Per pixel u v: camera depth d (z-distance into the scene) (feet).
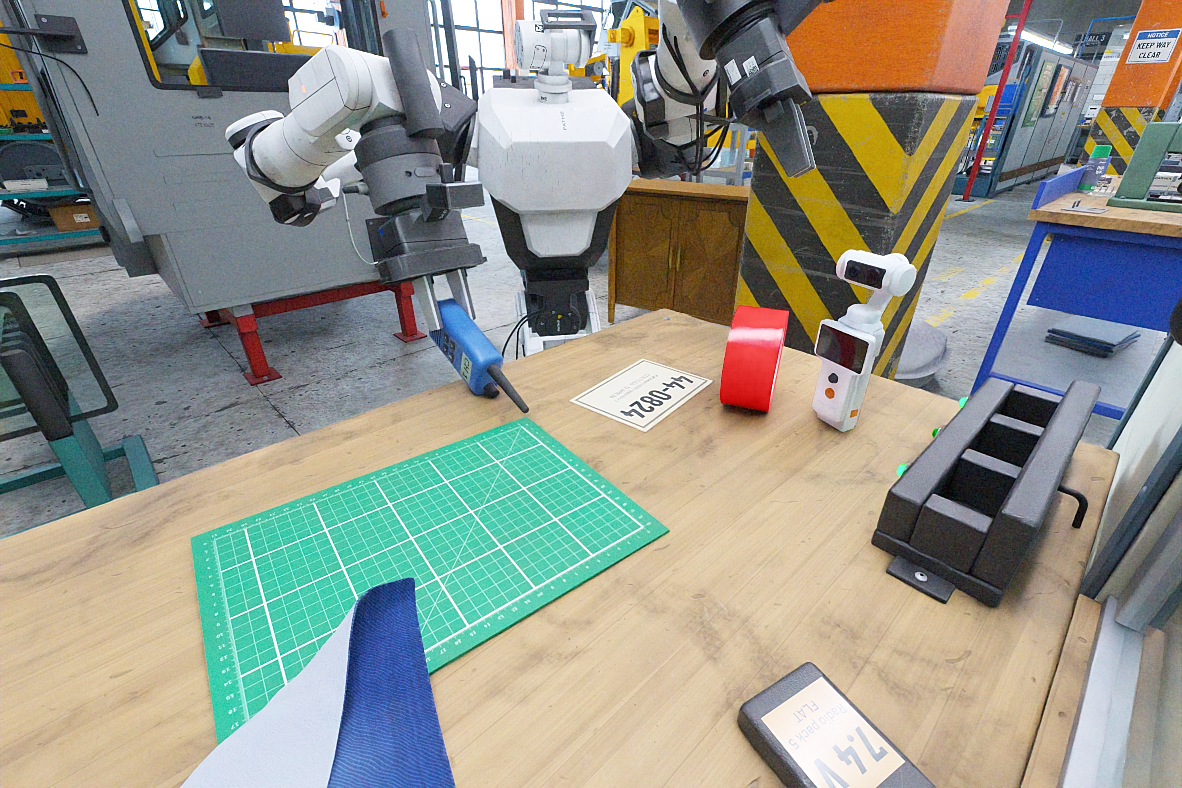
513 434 1.762
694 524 1.401
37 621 1.126
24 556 1.288
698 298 9.903
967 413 1.566
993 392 1.683
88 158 6.247
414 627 1.100
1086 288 6.762
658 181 10.381
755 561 1.288
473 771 0.877
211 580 1.213
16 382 4.793
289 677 1.009
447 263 1.942
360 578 1.221
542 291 3.583
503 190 2.970
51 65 5.808
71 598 1.179
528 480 1.545
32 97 19.102
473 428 1.813
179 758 0.892
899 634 1.111
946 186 4.588
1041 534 1.376
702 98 2.144
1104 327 8.730
